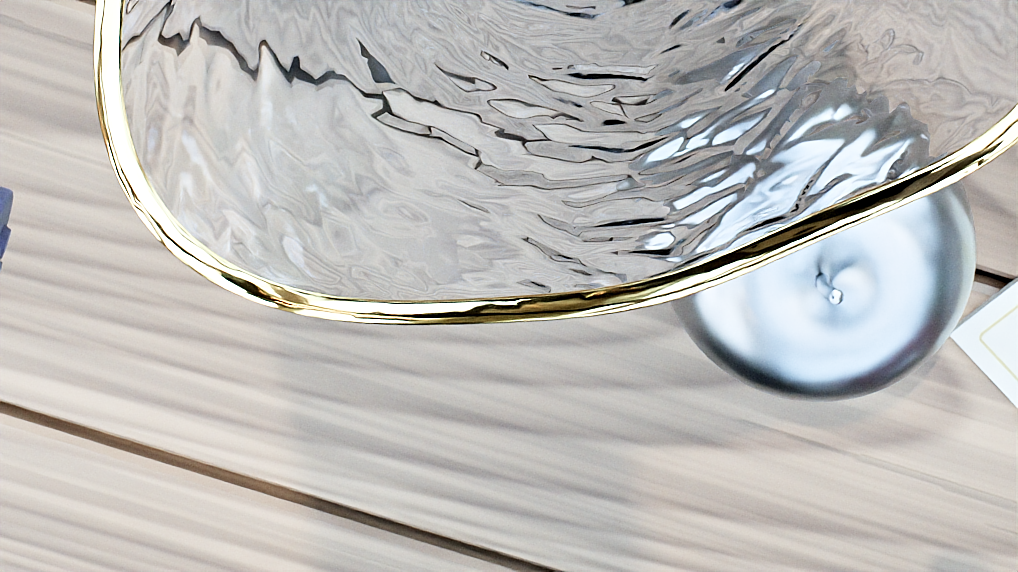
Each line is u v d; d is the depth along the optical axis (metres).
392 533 0.426
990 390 0.408
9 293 0.414
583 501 0.420
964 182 0.397
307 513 0.425
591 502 0.420
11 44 0.399
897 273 0.339
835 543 0.419
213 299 0.412
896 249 0.338
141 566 0.429
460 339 0.411
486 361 0.412
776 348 0.344
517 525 0.422
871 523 0.418
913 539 0.418
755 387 0.355
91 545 0.429
